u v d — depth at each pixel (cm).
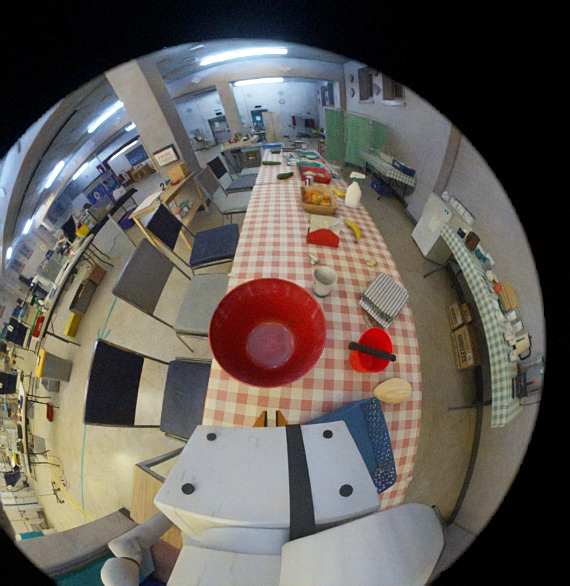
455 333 83.3
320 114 267.8
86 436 137.3
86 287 203.8
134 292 75.4
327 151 181.4
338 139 146.4
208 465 7.3
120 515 86.7
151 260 81.7
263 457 7.6
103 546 36.6
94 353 55.0
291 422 44.7
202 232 124.7
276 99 245.9
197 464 7.4
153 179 474.3
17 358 382.7
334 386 45.3
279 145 187.8
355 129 103.3
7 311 429.0
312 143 377.3
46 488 116.6
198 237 123.2
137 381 74.2
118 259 234.3
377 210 161.3
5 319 416.9
